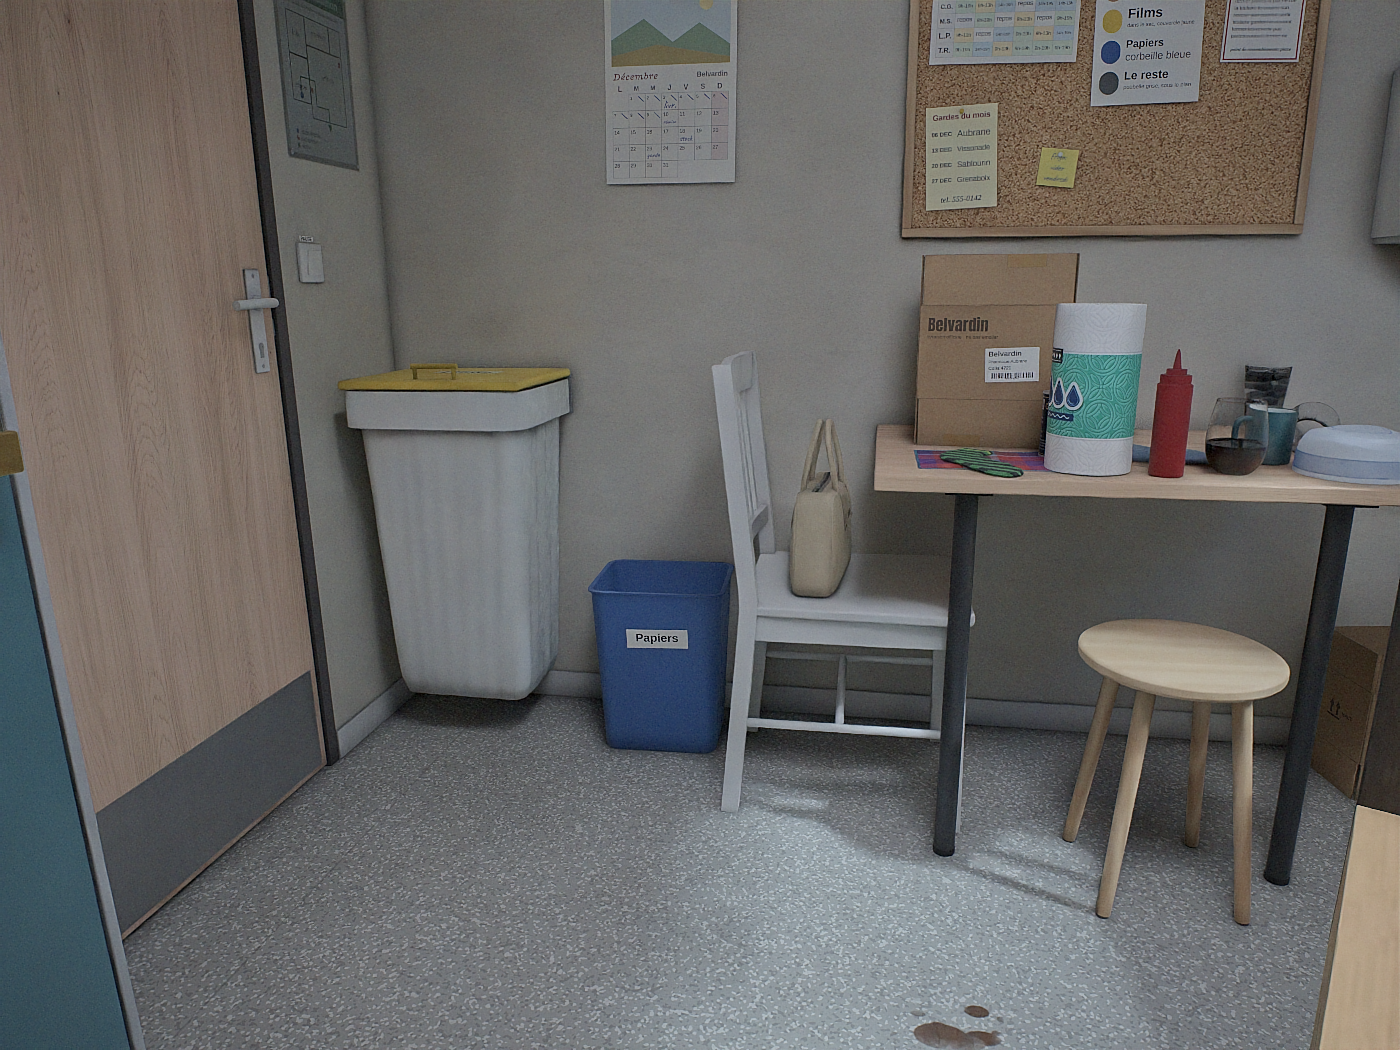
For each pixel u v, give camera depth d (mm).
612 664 2143
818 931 1575
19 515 731
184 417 1650
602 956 1520
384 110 2207
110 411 1487
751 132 2069
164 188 1578
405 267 2295
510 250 2236
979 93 1955
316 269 1996
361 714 2254
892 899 1655
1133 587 2164
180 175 1613
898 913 1617
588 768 2124
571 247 2207
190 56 1621
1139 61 1882
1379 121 1840
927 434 1872
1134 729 1537
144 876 1589
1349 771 1949
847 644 1813
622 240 2181
